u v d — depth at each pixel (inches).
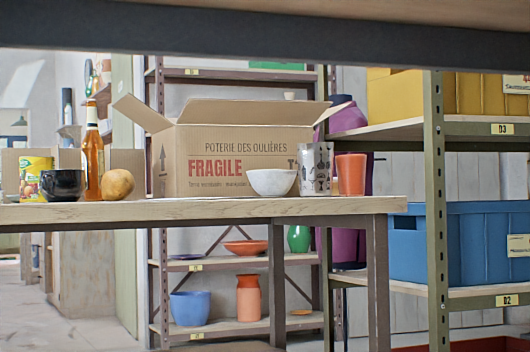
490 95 80.67
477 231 79.56
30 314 225.76
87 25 21.69
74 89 333.61
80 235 215.88
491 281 80.13
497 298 77.20
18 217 58.49
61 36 21.41
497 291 77.28
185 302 161.69
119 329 195.51
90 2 21.74
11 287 301.29
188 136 80.76
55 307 239.94
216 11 23.16
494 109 80.84
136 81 172.99
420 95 81.39
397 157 180.30
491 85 80.76
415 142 101.71
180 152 80.42
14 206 58.40
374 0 22.64
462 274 78.42
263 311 179.82
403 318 179.83
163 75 158.53
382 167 178.95
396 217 92.09
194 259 164.42
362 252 106.15
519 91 81.94
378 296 71.96
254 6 23.04
